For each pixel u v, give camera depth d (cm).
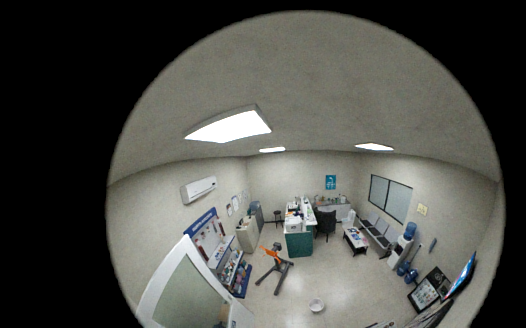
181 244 58.9
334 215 338.7
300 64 17.0
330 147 308.9
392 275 216.9
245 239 305.4
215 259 159.5
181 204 109.4
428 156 126.3
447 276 79.6
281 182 432.5
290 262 281.9
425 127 38.3
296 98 43.5
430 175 141.4
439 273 98.1
